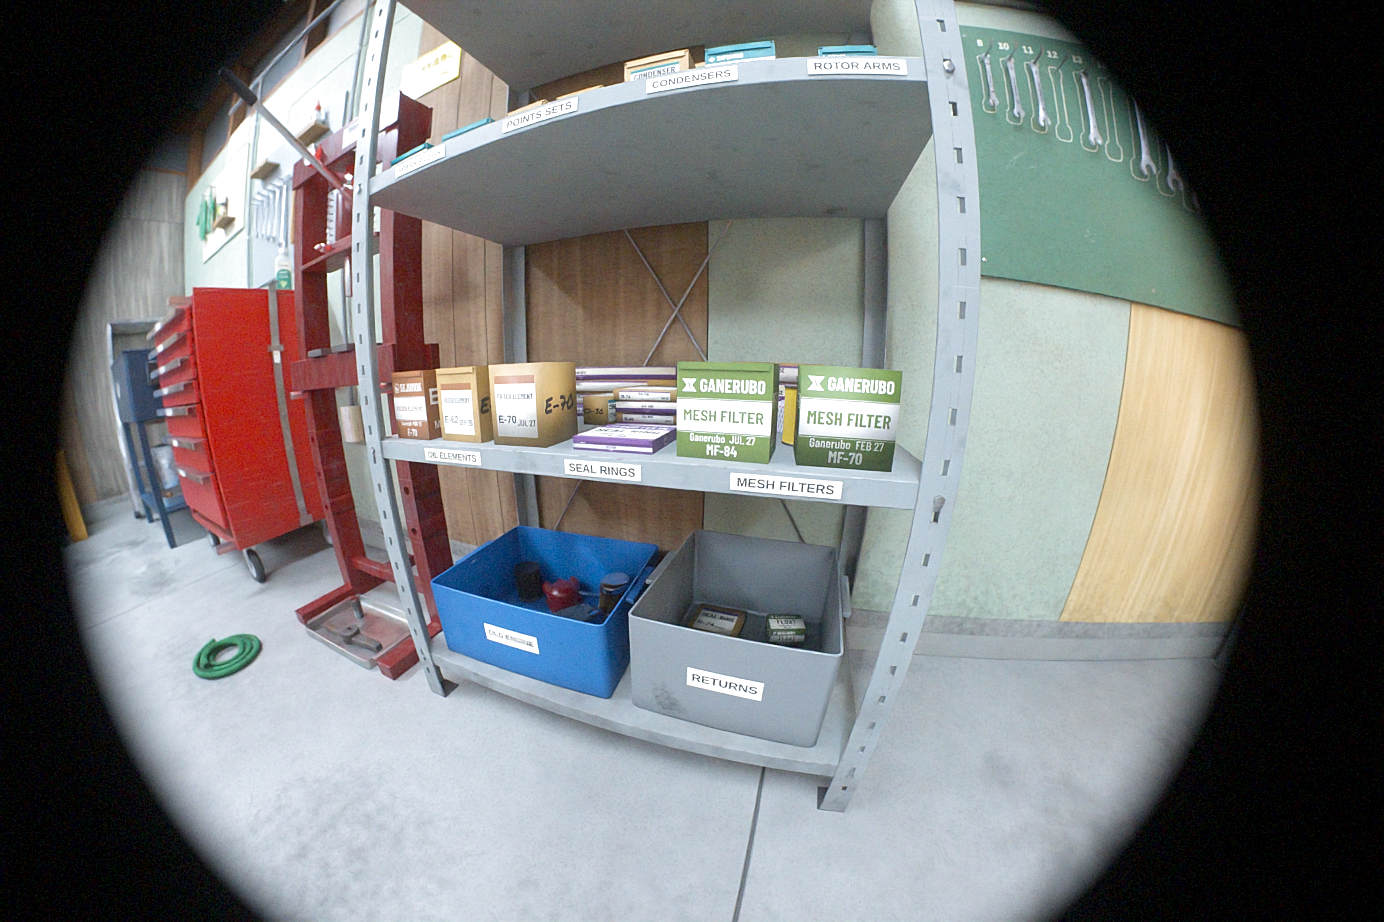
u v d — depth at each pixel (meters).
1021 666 0.724
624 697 0.624
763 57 0.311
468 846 0.429
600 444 0.484
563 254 0.853
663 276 0.800
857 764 0.455
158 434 1.672
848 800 0.477
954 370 0.668
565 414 0.546
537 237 0.802
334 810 0.429
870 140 0.375
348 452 1.296
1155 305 0.468
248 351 0.918
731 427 0.428
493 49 0.584
